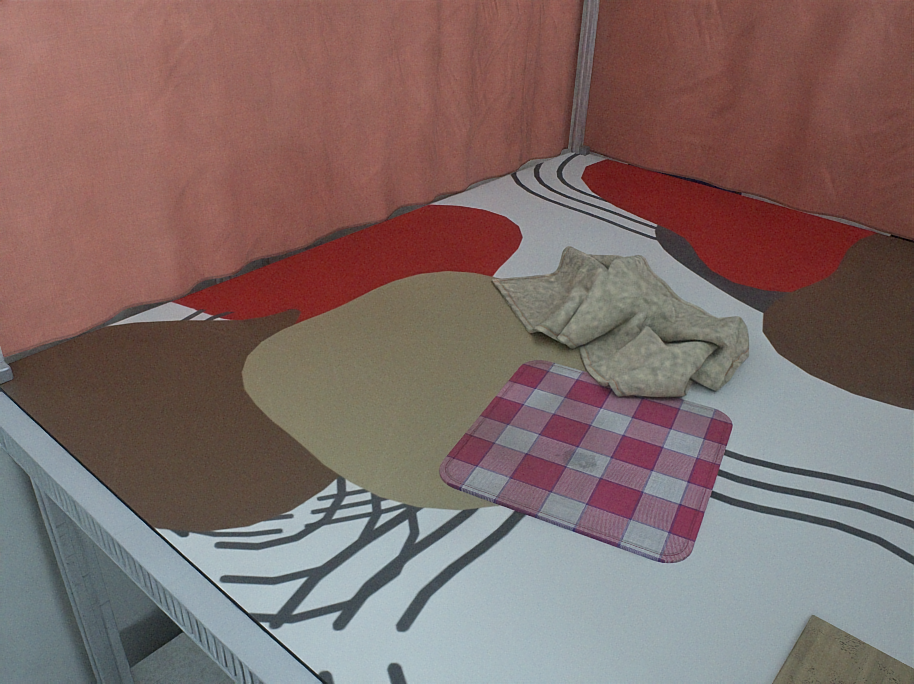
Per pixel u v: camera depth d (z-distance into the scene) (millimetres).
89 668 1386
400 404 912
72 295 995
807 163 1474
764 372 1000
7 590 1200
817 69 1408
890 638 644
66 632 1318
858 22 1332
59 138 915
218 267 1168
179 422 867
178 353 990
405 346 1024
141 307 1208
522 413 899
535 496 778
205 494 768
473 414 900
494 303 1137
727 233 1401
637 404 922
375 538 726
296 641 625
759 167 1554
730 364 947
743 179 1582
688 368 930
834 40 1368
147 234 1053
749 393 957
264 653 617
